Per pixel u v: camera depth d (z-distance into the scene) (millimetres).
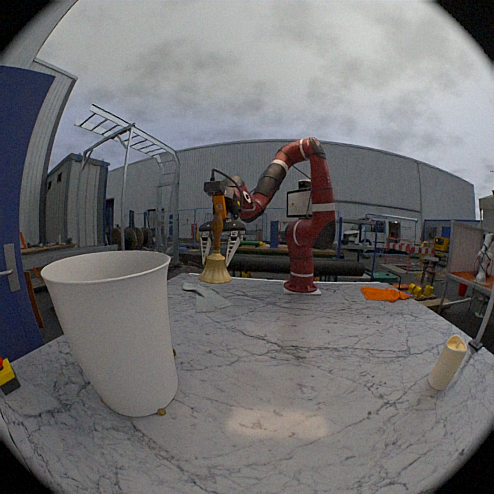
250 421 228
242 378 351
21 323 289
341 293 875
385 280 2217
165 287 277
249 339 519
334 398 257
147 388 206
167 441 159
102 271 322
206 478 99
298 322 616
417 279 3223
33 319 362
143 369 204
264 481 97
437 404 102
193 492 68
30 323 340
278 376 354
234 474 112
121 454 97
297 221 843
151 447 136
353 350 409
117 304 175
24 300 332
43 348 232
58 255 1391
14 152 210
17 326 261
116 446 108
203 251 435
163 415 216
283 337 525
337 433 168
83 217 3824
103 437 112
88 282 143
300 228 797
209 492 73
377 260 6031
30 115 211
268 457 145
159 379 231
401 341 379
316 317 643
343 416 203
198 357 419
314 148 630
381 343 404
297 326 588
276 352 450
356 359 367
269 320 640
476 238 1090
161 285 254
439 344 275
